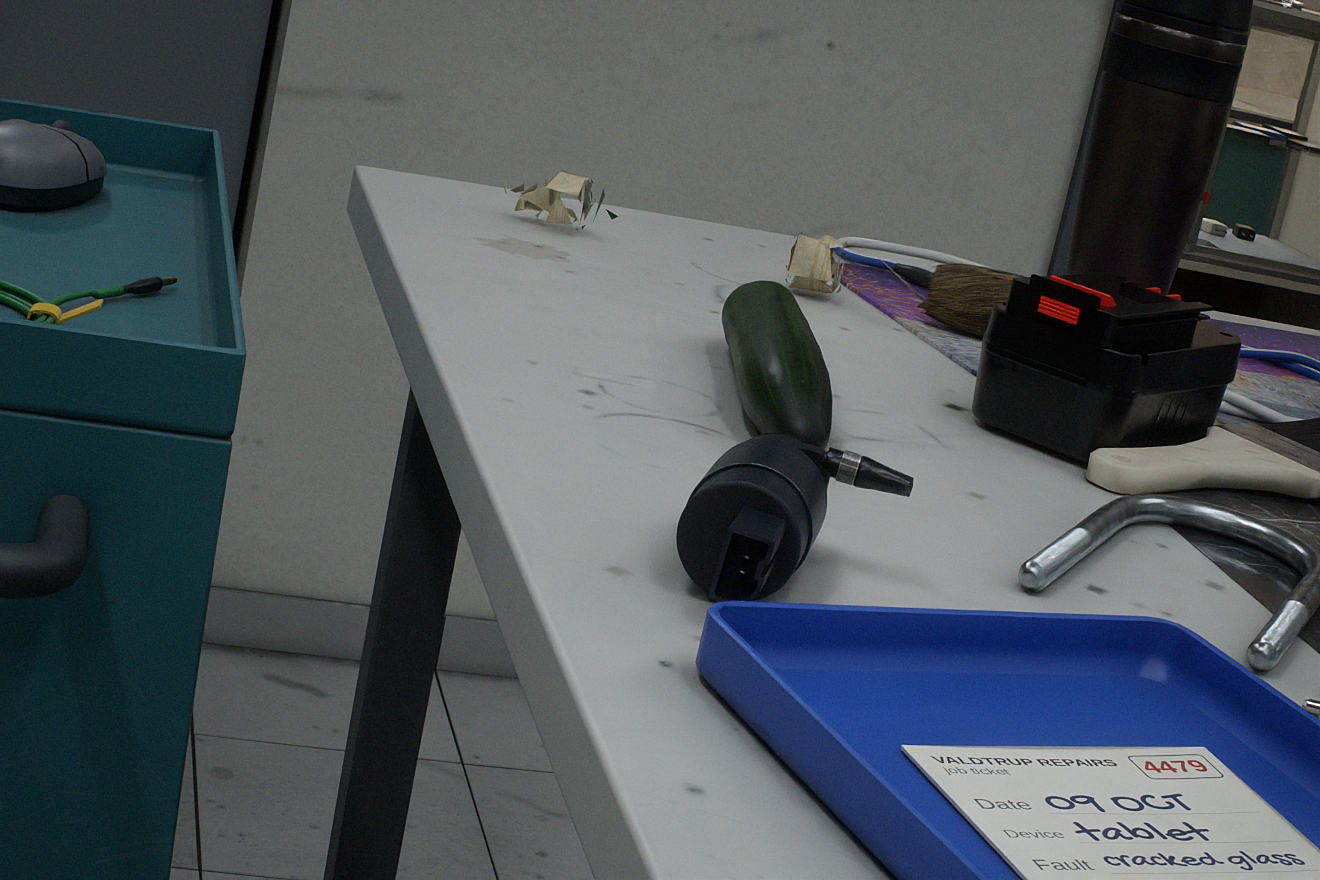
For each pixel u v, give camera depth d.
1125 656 0.720
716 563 0.707
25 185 1.082
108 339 0.806
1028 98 2.589
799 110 2.534
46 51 2.451
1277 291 4.875
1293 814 0.630
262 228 2.444
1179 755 0.647
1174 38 1.280
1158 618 0.720
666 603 0.702
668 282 1.167
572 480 0.804
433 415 0.909
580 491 0.794
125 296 0.978
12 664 0.839
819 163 2.560
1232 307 4.936
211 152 1.219
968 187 2.609
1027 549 0.841
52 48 2.451
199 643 0.853
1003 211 2.629
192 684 0.858
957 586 0.780
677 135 2.513
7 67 2.447
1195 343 1.018
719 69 2.498
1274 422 1.133
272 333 2.485
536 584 0.694
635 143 2.505
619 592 0.703
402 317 1.030
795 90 2.525
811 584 0.749
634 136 2.502
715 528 0.704
